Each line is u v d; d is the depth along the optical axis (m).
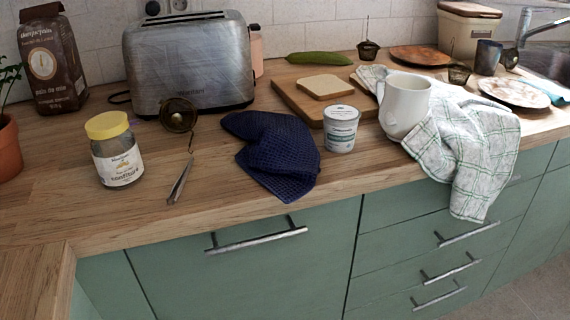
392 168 0.557
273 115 0.653
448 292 0.930
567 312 1.202
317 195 0.533
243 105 0.739
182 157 0.594
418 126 0.575
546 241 1.123
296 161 0.547
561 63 1.230
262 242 0.543
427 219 0.740
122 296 0.573
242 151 0.581
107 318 0.592
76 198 0.503
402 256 0.789
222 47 0.657
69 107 0.756
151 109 0.693
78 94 0.764
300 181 0.524
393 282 0.844
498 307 1.271
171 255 0.557
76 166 0.576
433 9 1.113
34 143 0.650
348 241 0.686
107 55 0.874
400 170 0.565
